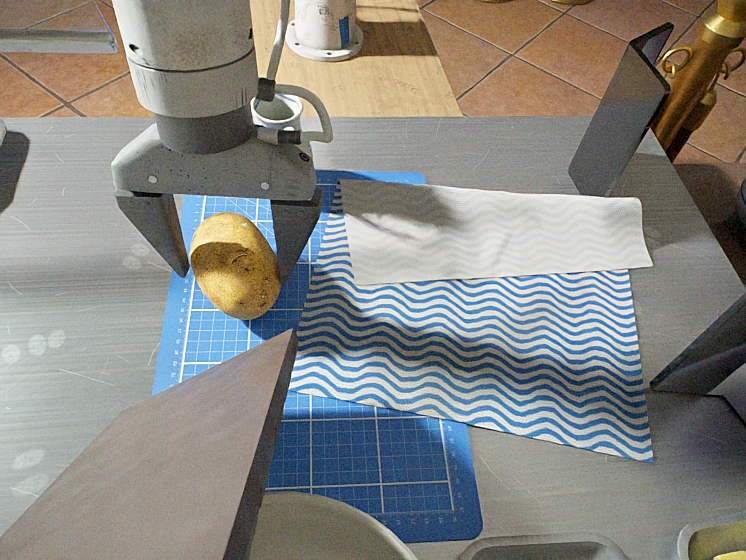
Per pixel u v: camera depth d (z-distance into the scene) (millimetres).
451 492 424
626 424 470
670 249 589
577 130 687
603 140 572
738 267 665
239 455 231
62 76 1974
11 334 466
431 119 673
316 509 254
